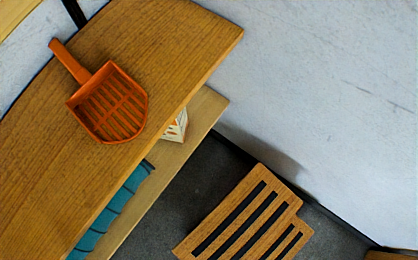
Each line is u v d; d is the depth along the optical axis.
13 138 0.421
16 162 0.406
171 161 0.760
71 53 0.480
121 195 0.572
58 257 0.353
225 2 0.465
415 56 0.277
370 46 0.326
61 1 0.424
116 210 0.578
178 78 0.456
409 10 0.236
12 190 0.388
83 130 0.426
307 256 1.095
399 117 0.385
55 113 0.437
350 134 0.536
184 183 1.227
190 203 1.196
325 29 0.364
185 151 0.770
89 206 0.383
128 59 0.471
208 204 1.193
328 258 1.084
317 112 0.562
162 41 0.483
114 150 0.414
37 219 0.373
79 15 0.479
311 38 0.400
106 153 0.413
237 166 1.252
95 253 0.667
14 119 0.434
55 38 0.451
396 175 0.517
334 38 0.365
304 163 0.844
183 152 0.769
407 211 0.597
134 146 0.416
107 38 0.489
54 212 0.378
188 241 0.756
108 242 0.679
